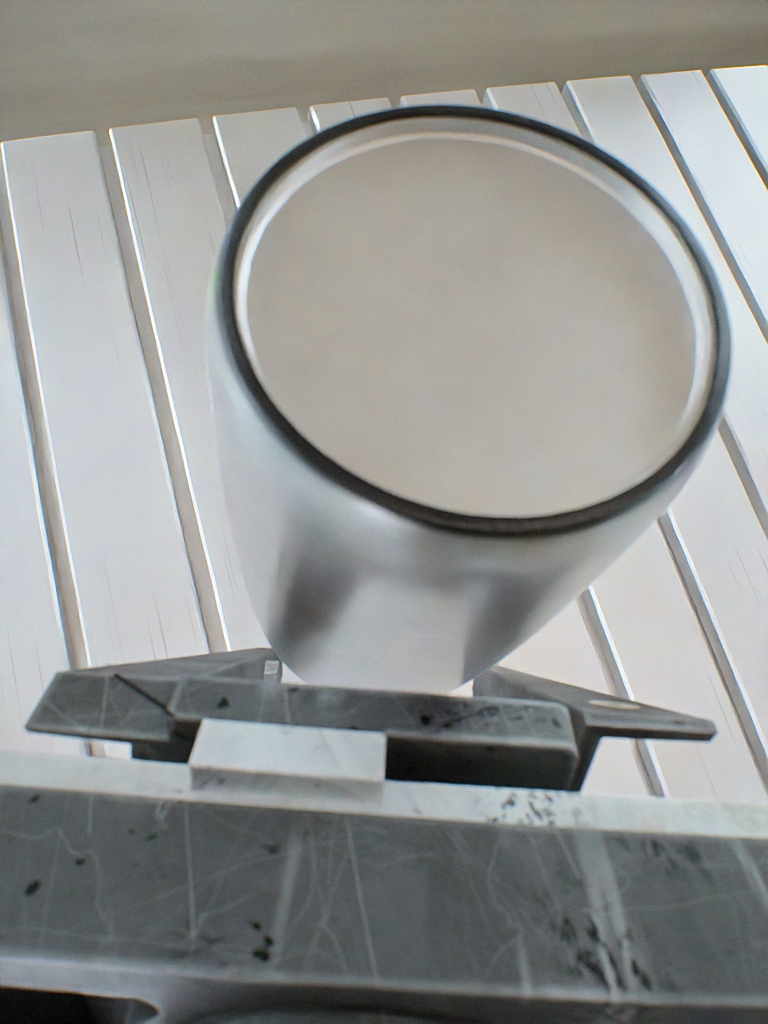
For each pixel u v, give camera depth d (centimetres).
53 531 30.9
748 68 46.4
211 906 6.6
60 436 31.1
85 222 34.7
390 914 6.7
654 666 32.1
